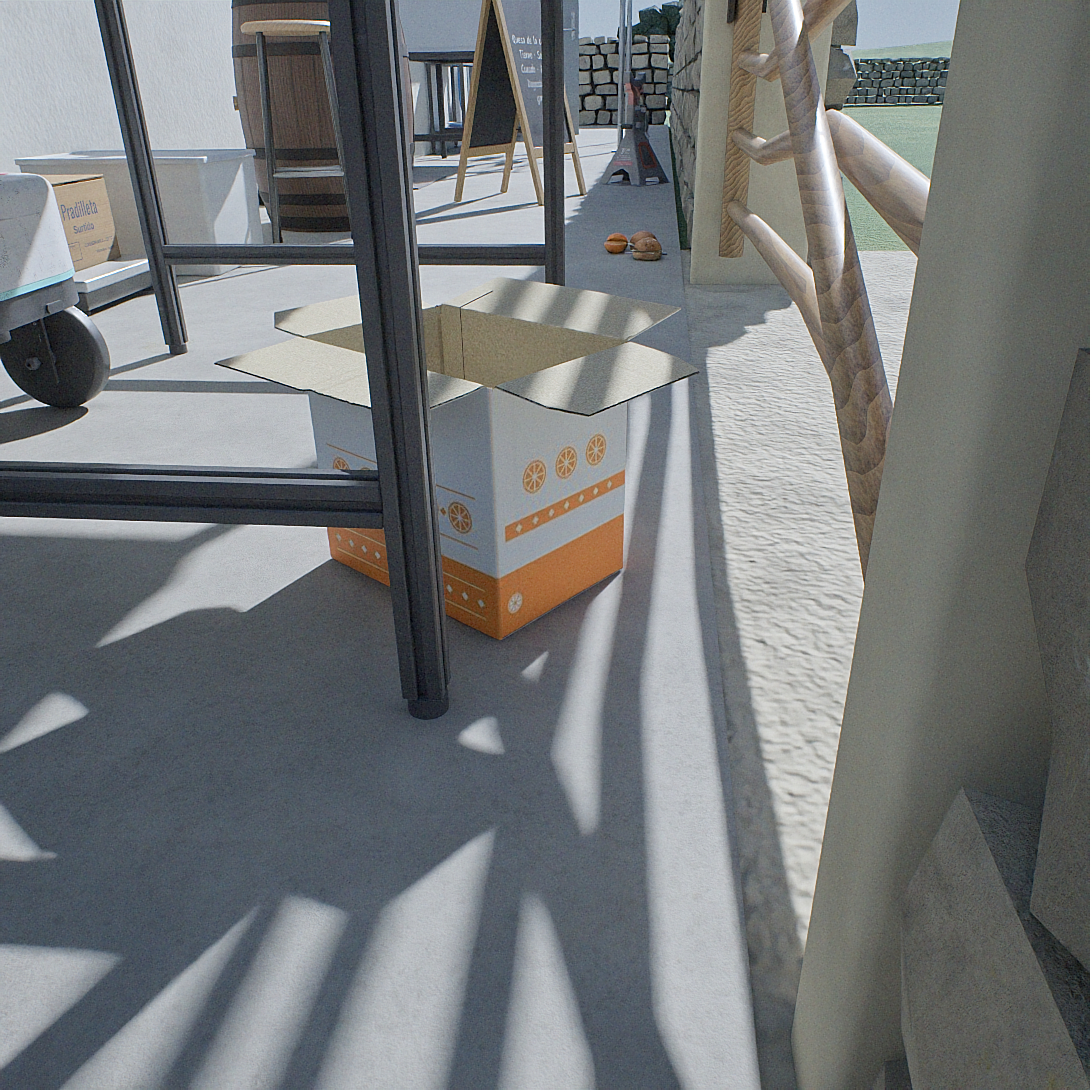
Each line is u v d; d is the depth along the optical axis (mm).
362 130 581
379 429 670
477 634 910
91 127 3087
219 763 741
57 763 744
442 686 774
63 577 1031
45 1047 522
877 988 406
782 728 777
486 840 661
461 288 2487
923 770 350
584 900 611
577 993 548
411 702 786
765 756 745
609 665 858
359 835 667
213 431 1467
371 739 765
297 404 1587
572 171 5874
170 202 2621
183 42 3655
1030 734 337
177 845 661
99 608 967
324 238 3368
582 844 656
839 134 919
